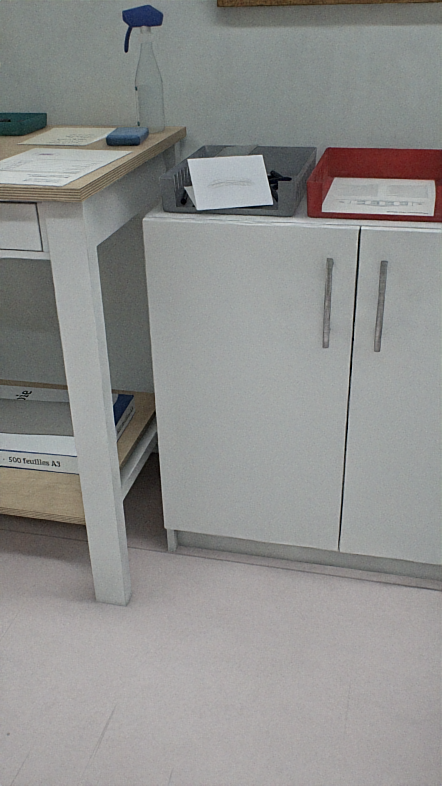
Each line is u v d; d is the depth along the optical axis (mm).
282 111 1652
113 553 1553
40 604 1630
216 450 1587
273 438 1541
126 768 1279
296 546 1715
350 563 1702
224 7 1582
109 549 1551
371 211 1373
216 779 1258
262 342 1446
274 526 1646
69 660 1491
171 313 1462
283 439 1537
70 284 1284
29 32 1698
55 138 1593
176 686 1429
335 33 1557
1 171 1292
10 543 1816
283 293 1390
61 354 2082
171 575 1703
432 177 1603
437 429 1446
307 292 1378
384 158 1609
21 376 2148
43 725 1359
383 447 1492
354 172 1635
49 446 1689
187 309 1450
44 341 2075
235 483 1616
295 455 1548
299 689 1416
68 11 1658
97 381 1364
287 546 1721
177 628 1560
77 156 1399
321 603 1614
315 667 1462
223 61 1632
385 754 1292
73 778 1265
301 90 1623
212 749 1308
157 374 1534
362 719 1355
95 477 1470
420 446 1472
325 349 1422
